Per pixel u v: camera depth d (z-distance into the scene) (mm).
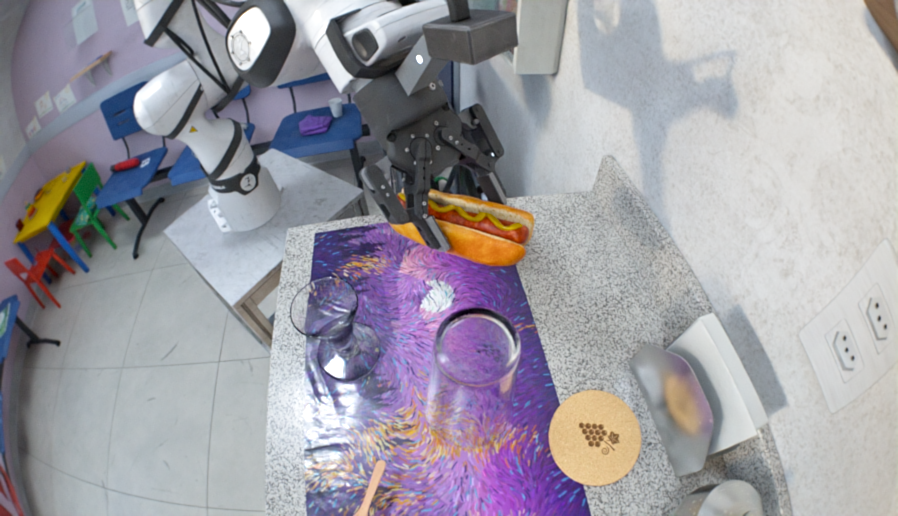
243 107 1739
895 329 102
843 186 159
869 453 106
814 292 203
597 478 297
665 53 332
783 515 189
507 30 186
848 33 89
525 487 302
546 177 783
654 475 297
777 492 207
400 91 271
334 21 229
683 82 320
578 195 548
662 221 413
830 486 147
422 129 310
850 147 141
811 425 195
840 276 173
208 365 1309
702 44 272
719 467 291
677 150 360
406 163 307
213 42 480
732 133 272
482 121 337
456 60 192
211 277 673
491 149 349
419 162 306
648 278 435
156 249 1727
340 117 1634
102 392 1183
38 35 681
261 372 1299
